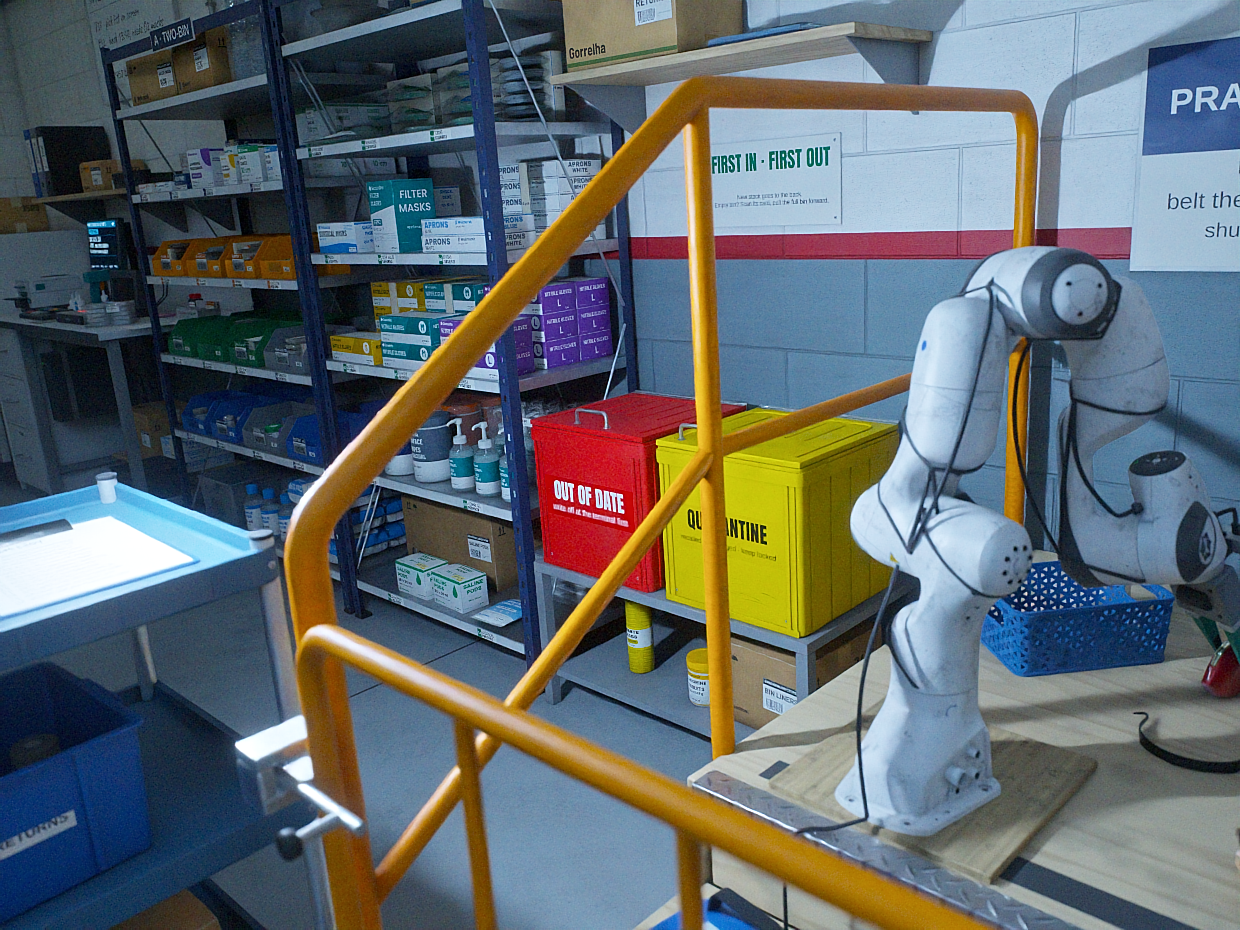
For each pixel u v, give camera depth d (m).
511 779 2.394
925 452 1.252
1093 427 1.304
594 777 0.649
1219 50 1.754
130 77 3.755
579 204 1.150
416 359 2.834
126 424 4.071
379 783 2.413
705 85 1.261
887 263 2.296
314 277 3.126
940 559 1.233
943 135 2.140
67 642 1.070
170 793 1.372
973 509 1.240
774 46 2.027
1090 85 1.924
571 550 2.548
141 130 4.768
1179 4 1.795
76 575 1.231
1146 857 1.215
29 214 5.304
